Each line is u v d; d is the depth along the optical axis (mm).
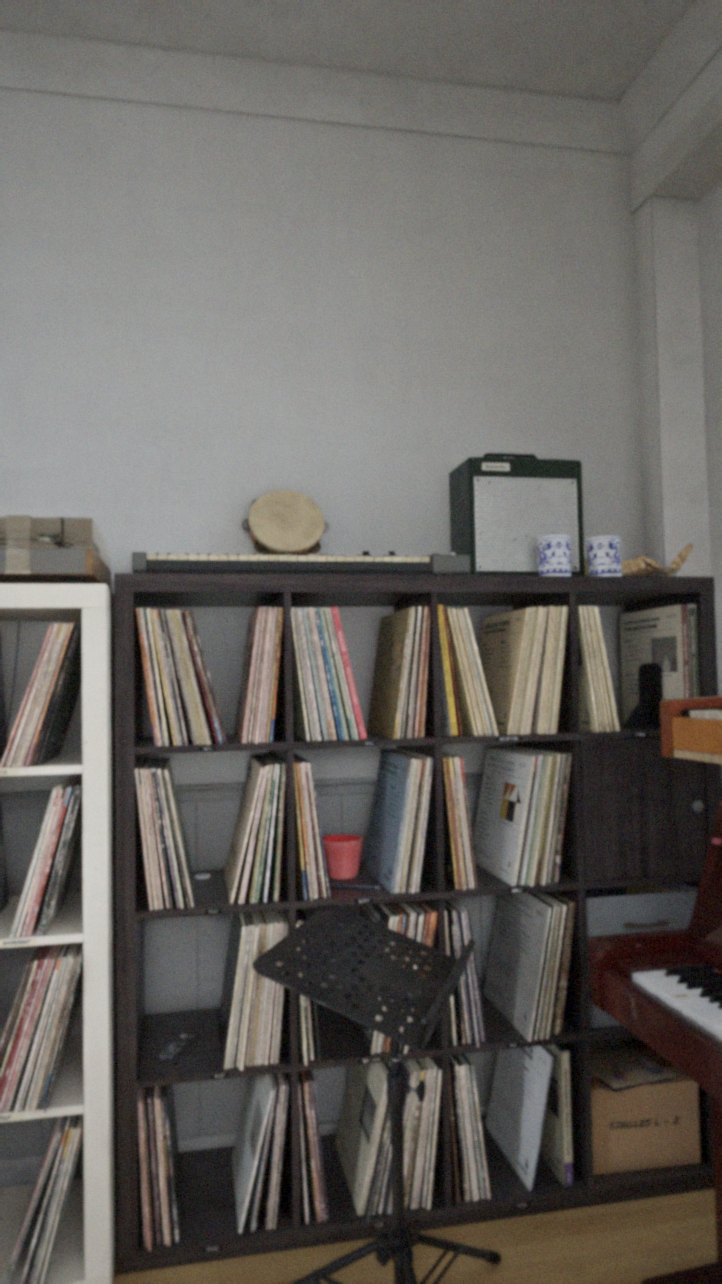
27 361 2327
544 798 2090
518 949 2205
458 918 2066
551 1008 2077
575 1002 2135
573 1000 2146
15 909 2021
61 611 1931
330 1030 2147
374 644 2471
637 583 2177
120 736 1921
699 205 2740
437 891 2050
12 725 2275
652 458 2598
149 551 2364
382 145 2548
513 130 2612
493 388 2578
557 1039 2081
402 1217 1657
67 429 2338
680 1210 2055
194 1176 2161
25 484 2310
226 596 2083
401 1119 1667
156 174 2417
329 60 2405
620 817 2141
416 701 2074
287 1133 2044
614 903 2151
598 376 2645
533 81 2505
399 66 2434
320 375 2479
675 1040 1418
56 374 2339
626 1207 2070
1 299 2322
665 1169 2153
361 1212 1992
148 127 2419
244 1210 1937
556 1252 1913
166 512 2377
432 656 2074
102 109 2397
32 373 2328
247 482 2424
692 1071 1371
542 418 2603
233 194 2456
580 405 2629
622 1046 2540
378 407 2507
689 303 2594
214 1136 2303
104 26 2266
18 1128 2217
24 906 1824
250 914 2067
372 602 2315
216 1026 2185
